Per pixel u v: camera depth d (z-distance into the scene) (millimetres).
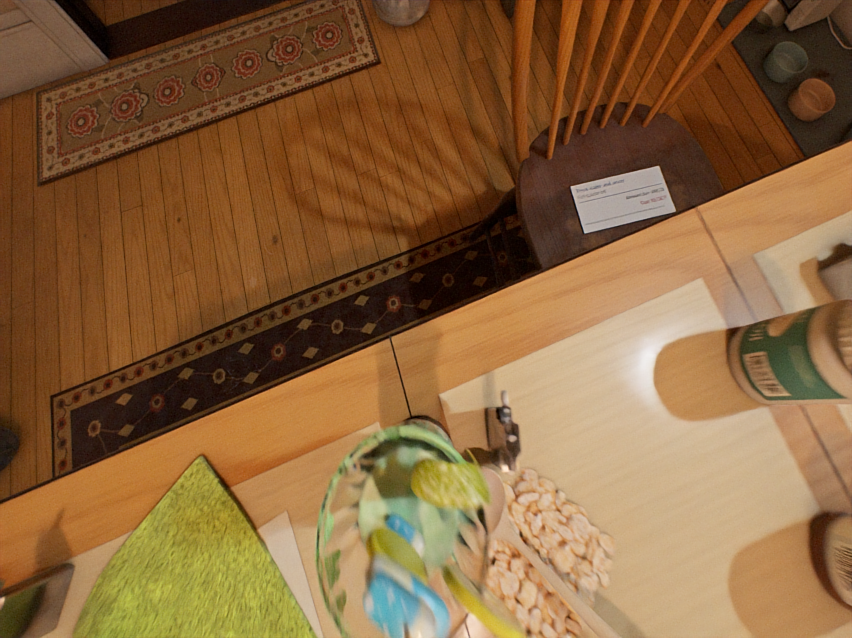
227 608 204
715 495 218
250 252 1081
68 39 1173
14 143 1197
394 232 1088
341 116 1196
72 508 225
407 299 1029
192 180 1147
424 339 246
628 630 202
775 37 1235
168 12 1320
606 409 232
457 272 1046
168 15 1316
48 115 1215
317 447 231
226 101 1214
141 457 231
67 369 1005
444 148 1157
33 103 1236
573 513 213
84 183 1153
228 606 205
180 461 230
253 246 1086
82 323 1037
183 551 213
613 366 239
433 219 1096
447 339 246
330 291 1040
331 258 1071
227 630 202
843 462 222
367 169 1144
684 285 252
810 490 219
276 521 219
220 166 1158
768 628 201
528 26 409
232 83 1232
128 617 199
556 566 206
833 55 1211
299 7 1311
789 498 217
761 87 1184
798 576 207
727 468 222
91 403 975
